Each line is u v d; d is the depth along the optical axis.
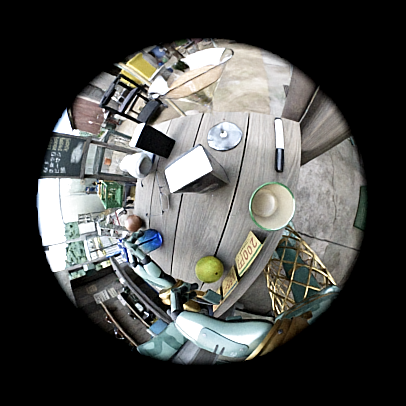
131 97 0.684
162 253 0.323
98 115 1.590
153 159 0.303
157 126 0.305
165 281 0.132
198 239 0.251
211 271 0.176
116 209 1.354
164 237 0.308
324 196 0.489
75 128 1.644
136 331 0.363
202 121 0.224
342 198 0.359
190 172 0.113
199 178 0.114
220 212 0.222
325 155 0.430
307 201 0.588
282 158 0.142
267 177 0.173
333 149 0.354
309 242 0.568
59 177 0.253
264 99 0.615
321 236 0.500
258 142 0.172
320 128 0.078
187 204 0.258
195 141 0.242
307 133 0.127
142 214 0.358
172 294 0.086
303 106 0.078
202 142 0.229
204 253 0.246
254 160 0.181
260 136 0.168
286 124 0.135
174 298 0.078
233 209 0.209
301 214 0.621
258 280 0.796
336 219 0.406
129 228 0.299
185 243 0.271
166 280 0.134
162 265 0.334
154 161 0.310
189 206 0.256
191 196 0.251
